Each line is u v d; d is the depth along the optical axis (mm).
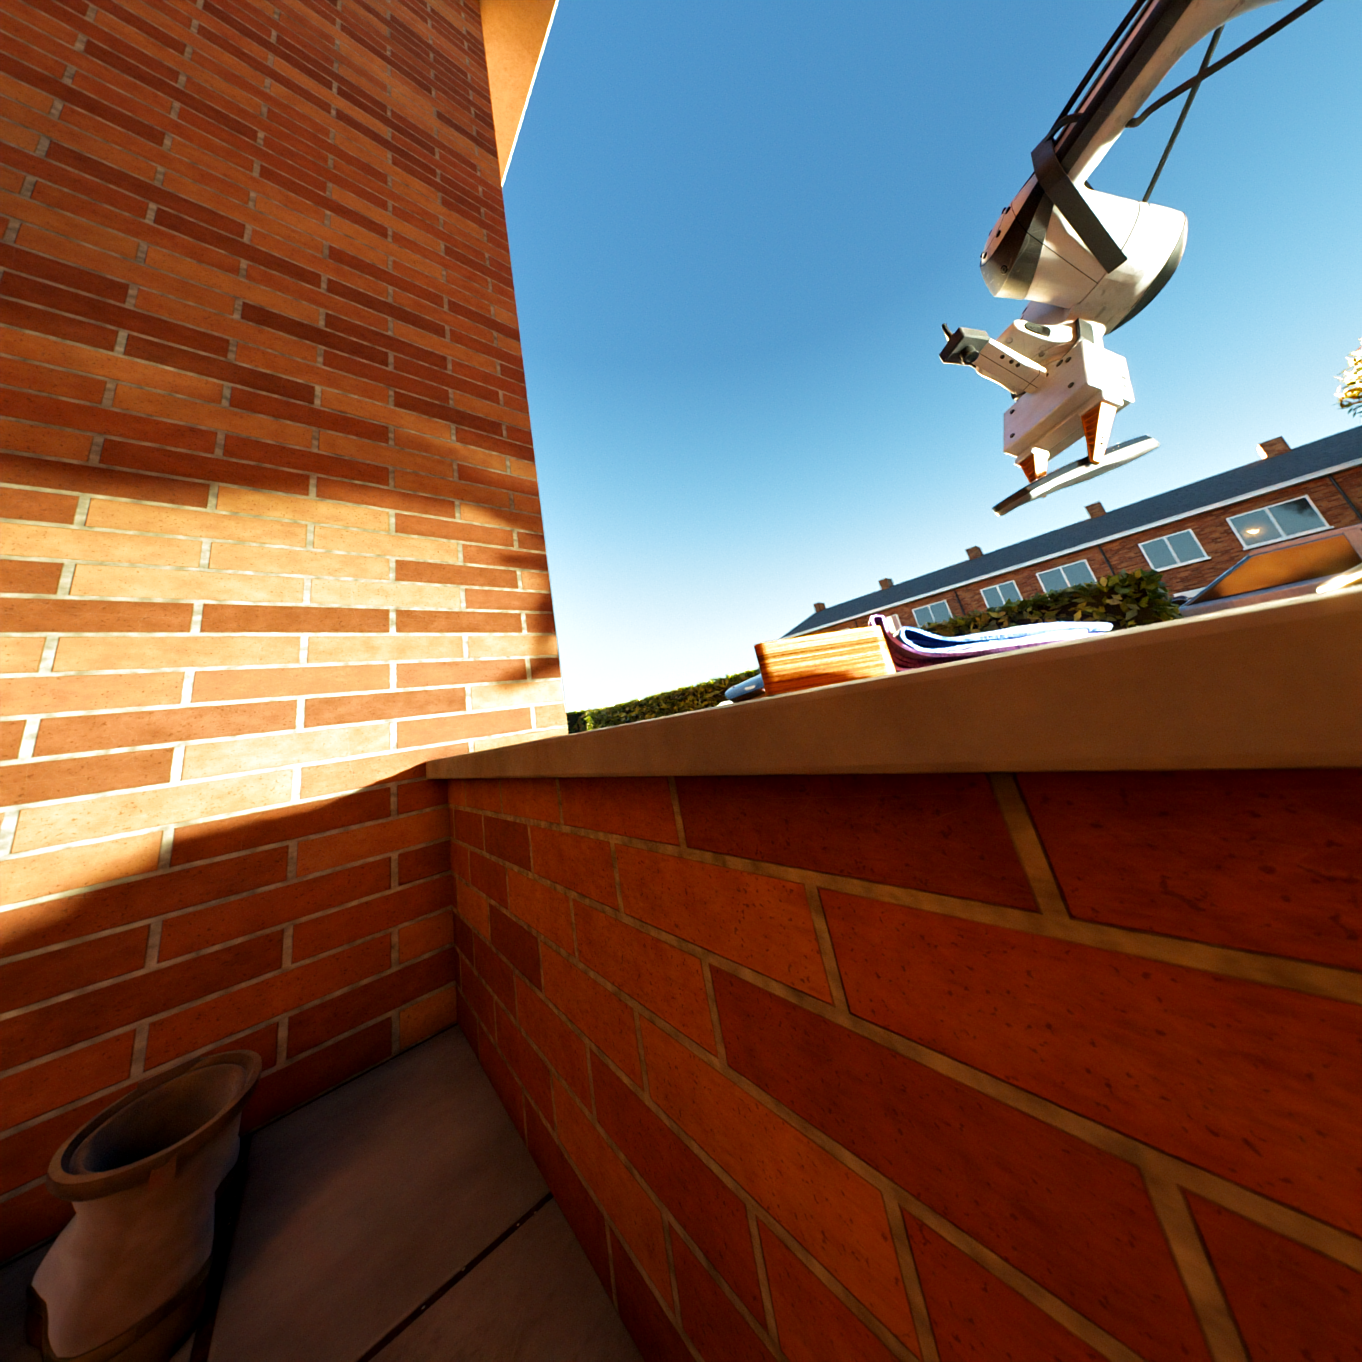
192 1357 339
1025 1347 139
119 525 667
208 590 704
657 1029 292
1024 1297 139
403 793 768
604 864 353
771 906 222
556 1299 335
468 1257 373
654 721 249
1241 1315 107
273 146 1053
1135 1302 121
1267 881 106
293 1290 371
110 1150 389
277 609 750
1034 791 141
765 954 224
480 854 629
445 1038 672
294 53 1190
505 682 947
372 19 1438
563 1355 304
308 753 710
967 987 154
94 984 520
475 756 537
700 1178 256
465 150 1499
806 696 170
